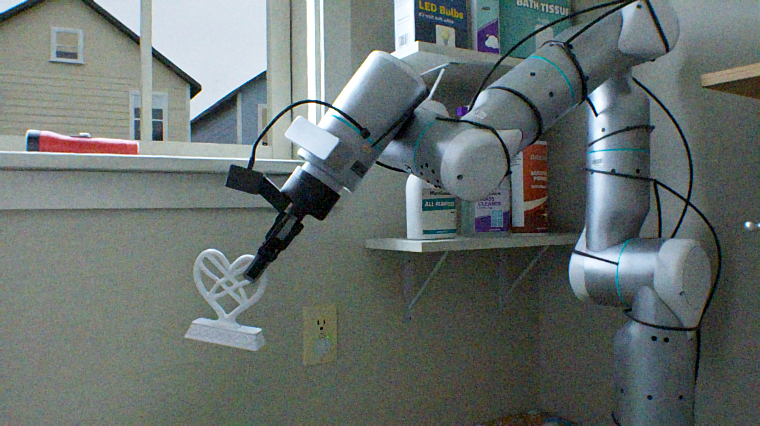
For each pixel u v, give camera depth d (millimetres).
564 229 1315
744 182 964
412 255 1196
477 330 1289
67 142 888
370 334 1148
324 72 1083
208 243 986
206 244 984
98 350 895
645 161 936
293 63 1182
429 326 1221
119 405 910
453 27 1071
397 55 1026
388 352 1169
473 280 1283
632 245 915
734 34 970
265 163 992
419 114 843
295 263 1068
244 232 1018
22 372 840
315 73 1090
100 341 897
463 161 744
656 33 863
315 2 1090
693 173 1044
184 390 963
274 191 805
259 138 816
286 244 805
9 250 833
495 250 1317
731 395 986
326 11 1086
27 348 844
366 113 783
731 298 986
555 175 1336
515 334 1348
